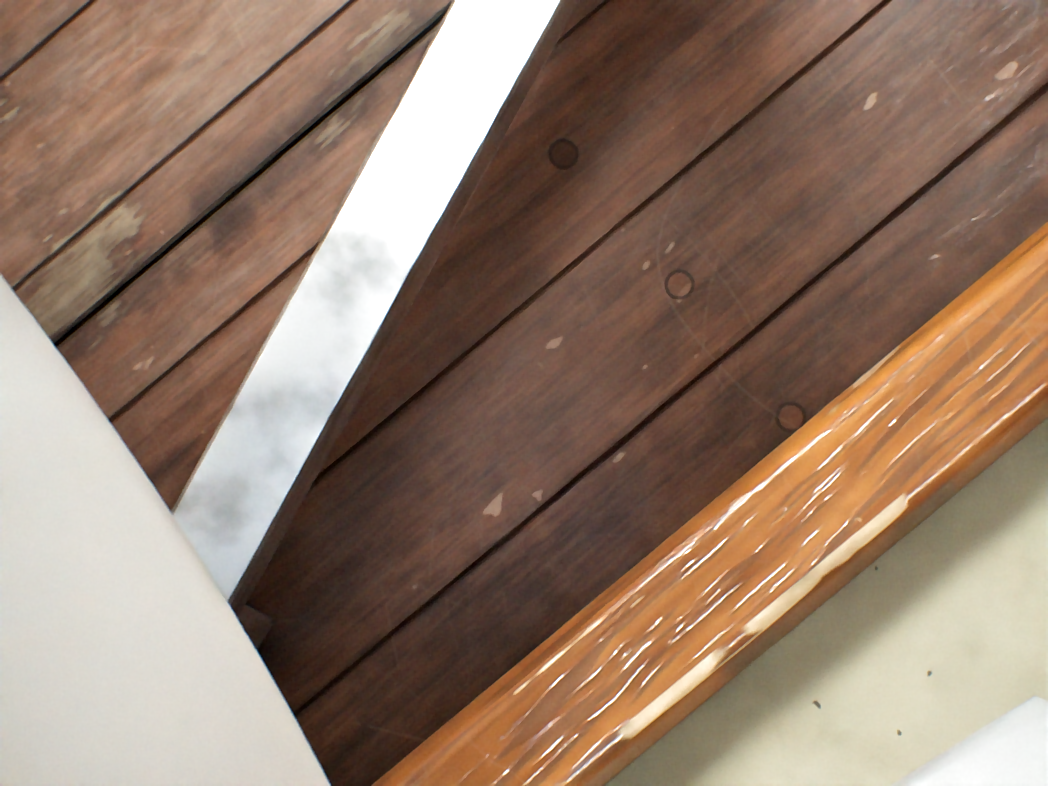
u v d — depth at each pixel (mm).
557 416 1196
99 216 1216
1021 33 1185
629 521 1192
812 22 1192
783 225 1191
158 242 1213
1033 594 368
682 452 1191
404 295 1071
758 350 1190
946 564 369
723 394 1191
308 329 1066
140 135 1215
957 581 369
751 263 1191
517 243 1200
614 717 354
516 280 1199
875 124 1189
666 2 1198
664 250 1195
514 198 1200
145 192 1214
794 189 1191
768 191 1192
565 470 1195
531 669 357
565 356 1197
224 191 1211
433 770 356
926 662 369
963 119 1186
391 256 1064
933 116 1187
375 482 1202
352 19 1209
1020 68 1185
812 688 370
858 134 1189
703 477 1190
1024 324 351
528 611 1195
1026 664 368
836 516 353
